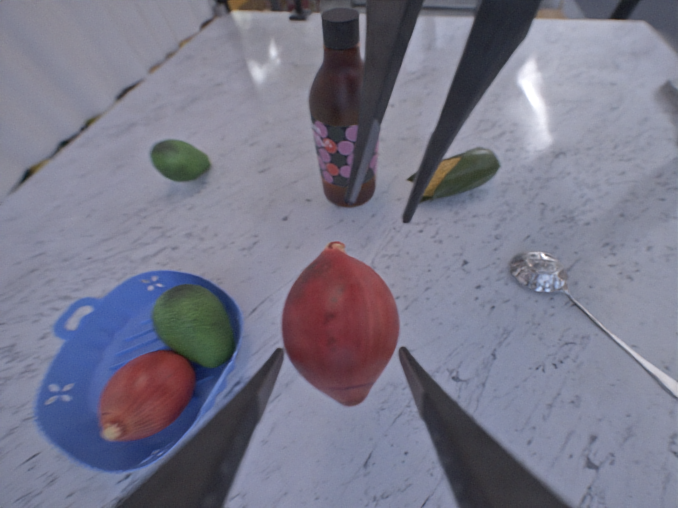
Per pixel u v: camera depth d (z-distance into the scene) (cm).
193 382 25.5
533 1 10.9
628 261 34.8
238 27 81.6
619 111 52.1
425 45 70.5
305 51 71.1
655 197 40.3
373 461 24.7
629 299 32.1
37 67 48.3
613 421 25.7
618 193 41.0
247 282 35.1
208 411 27.3
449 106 12.5
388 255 36.5
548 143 47.8
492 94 56.9
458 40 71.4
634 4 177.3
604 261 34.9
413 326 31.2
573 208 39.7
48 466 25.4
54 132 51.9
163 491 6.5
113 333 31.6
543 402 26.7
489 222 38.9
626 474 23.6
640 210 39.1
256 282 35.0
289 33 77.8
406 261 35.9
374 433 25.9
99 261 37.6
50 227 41.3
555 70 61.3
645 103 53.2
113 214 42.3
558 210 39.6
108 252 38.4
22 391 29.0
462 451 7.8
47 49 48.1
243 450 9.2
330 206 41.6
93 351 29.8
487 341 30.0
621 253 35.4
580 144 47.3
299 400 27.6
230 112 56.7
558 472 23.9
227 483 8.0
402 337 30.6
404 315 32.0
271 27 80.7
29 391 28.9
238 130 53.1
